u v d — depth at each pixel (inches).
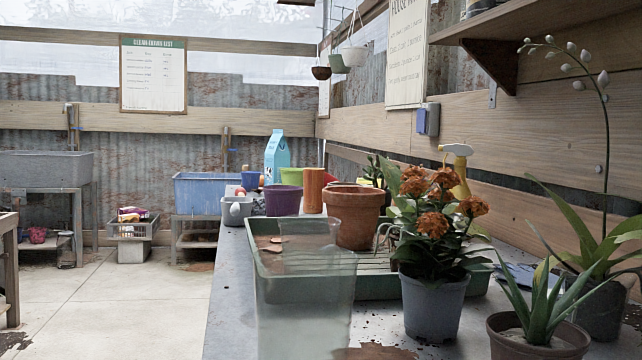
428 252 26.37
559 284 19.07
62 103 167.52
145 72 170.34
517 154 51.68
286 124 180.66
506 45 50.92
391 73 91.94
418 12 78.70
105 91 172.85
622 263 36.09
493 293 35.70
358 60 101.25
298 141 185.31
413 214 27.38
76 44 166.94
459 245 26.05
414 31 80.35
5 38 162.51
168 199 179.94
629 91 37.09
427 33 75.52
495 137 56.09
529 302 34.07
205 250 177.73
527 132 49.97
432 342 26.94
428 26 75.43
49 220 174.52
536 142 48.45
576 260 29.31
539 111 48.04
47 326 109.41
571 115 43.46
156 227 166.74
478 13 45.53
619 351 26.85
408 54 83.01
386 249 46.81
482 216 56.51
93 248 169.97
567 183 43.86
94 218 168.93
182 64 172.02
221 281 36.41
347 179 148.14
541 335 19.87
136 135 175.79
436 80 83.46
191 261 163.33
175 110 173.35
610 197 44.28
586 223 39.83
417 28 79.04
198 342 103.94
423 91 76.44
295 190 55.22
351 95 145.22
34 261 157.67
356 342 26.91
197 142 179.82
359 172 133.44
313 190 64.55
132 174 177.27
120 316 116.22
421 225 24.93
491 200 54.58
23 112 165.86
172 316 117.21
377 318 30.36
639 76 36.19
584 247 29.87
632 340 28.33
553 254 28.42
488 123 57.68
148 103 171.62
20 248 149.92
